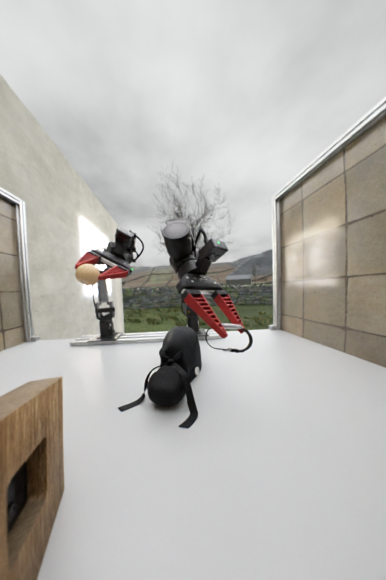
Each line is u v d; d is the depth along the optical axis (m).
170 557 0.141
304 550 0.140
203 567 0.135
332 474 0.201
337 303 0.589
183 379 0.343
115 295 3.184
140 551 0.145
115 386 0.425
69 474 0.215
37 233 1.273
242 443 0.253
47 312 1.359
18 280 0.823
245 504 0.178
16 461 0.123
